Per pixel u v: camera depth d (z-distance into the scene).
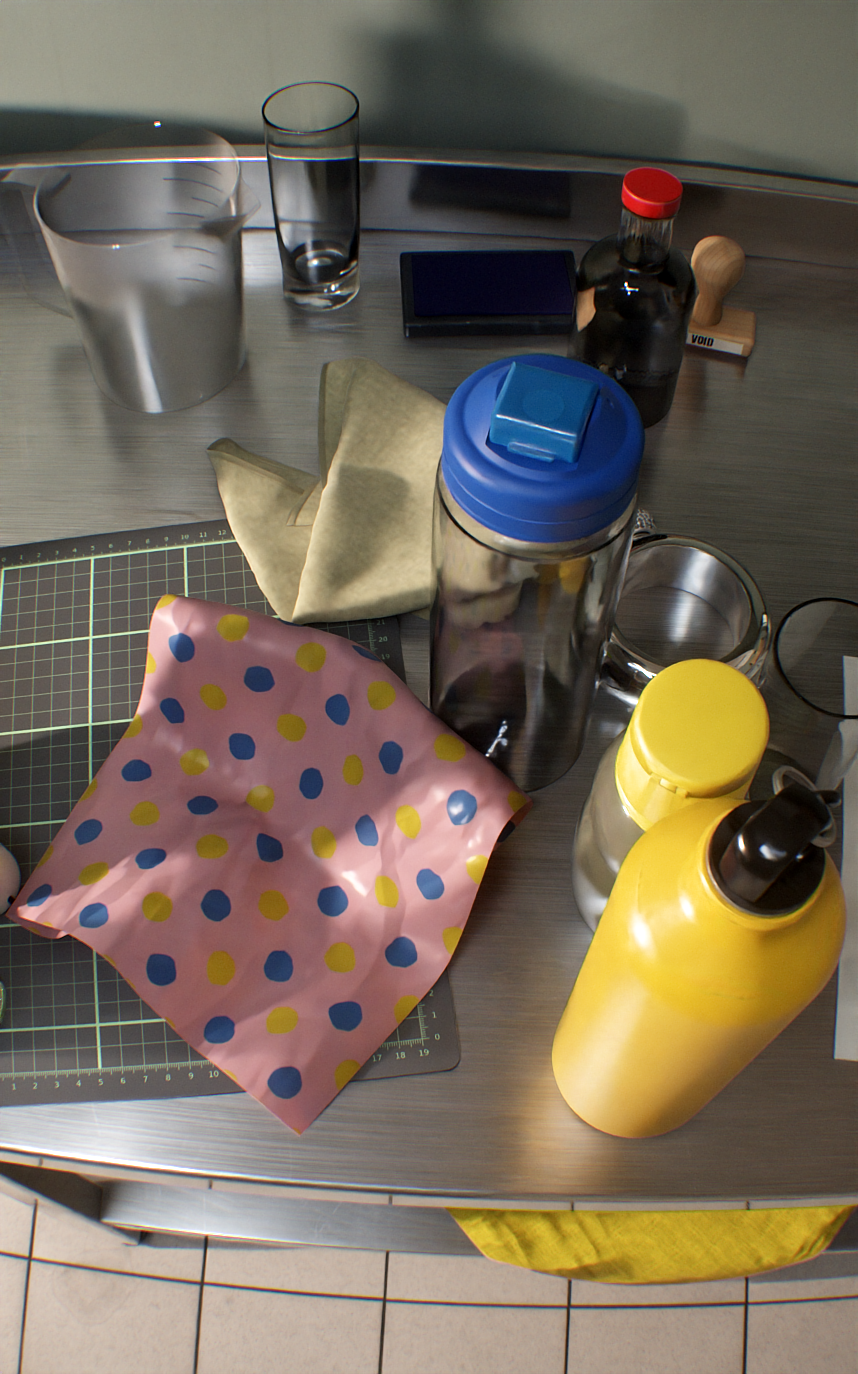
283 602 0.633
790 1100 0.516
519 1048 0.529
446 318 0.732
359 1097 0.518
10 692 0.611
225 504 0.648
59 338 0.742
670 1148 0.506
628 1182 0.499
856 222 0.749
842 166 0.749
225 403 0.712
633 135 0.747
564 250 0.767
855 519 0.677
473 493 0.421
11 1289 1.239
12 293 0.765
